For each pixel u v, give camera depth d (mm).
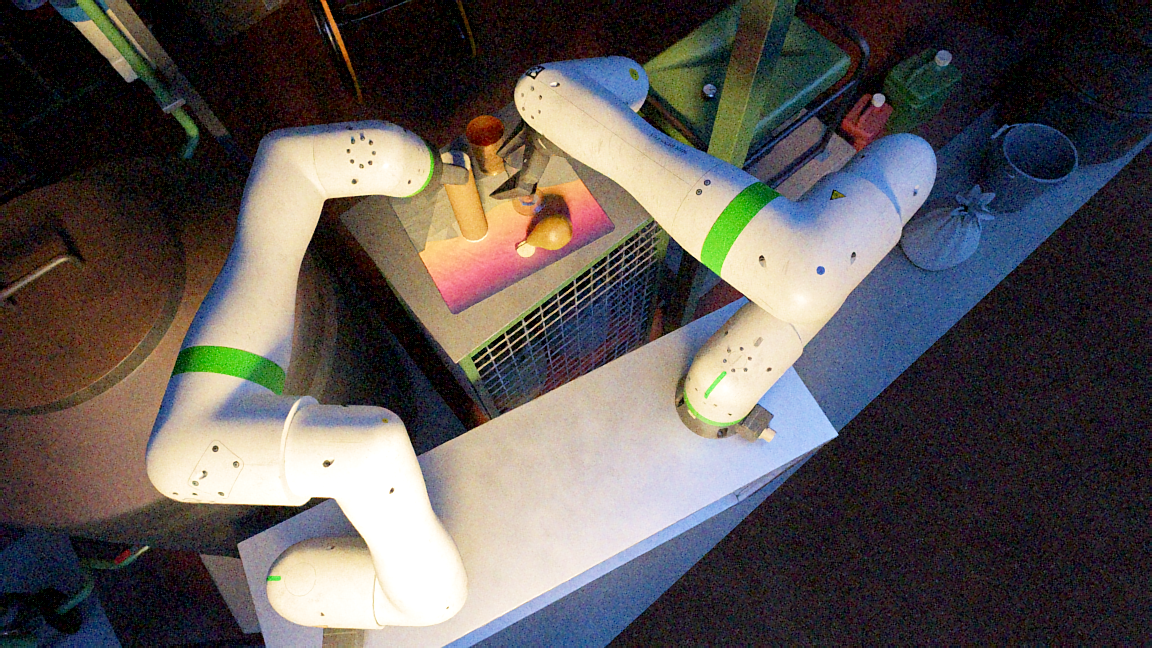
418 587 937
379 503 761
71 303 1085
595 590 2132
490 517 1291
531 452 1337
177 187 1272
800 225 769
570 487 1307
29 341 1061
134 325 1065
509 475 1321
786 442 1325
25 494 1082
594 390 1382
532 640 2082
